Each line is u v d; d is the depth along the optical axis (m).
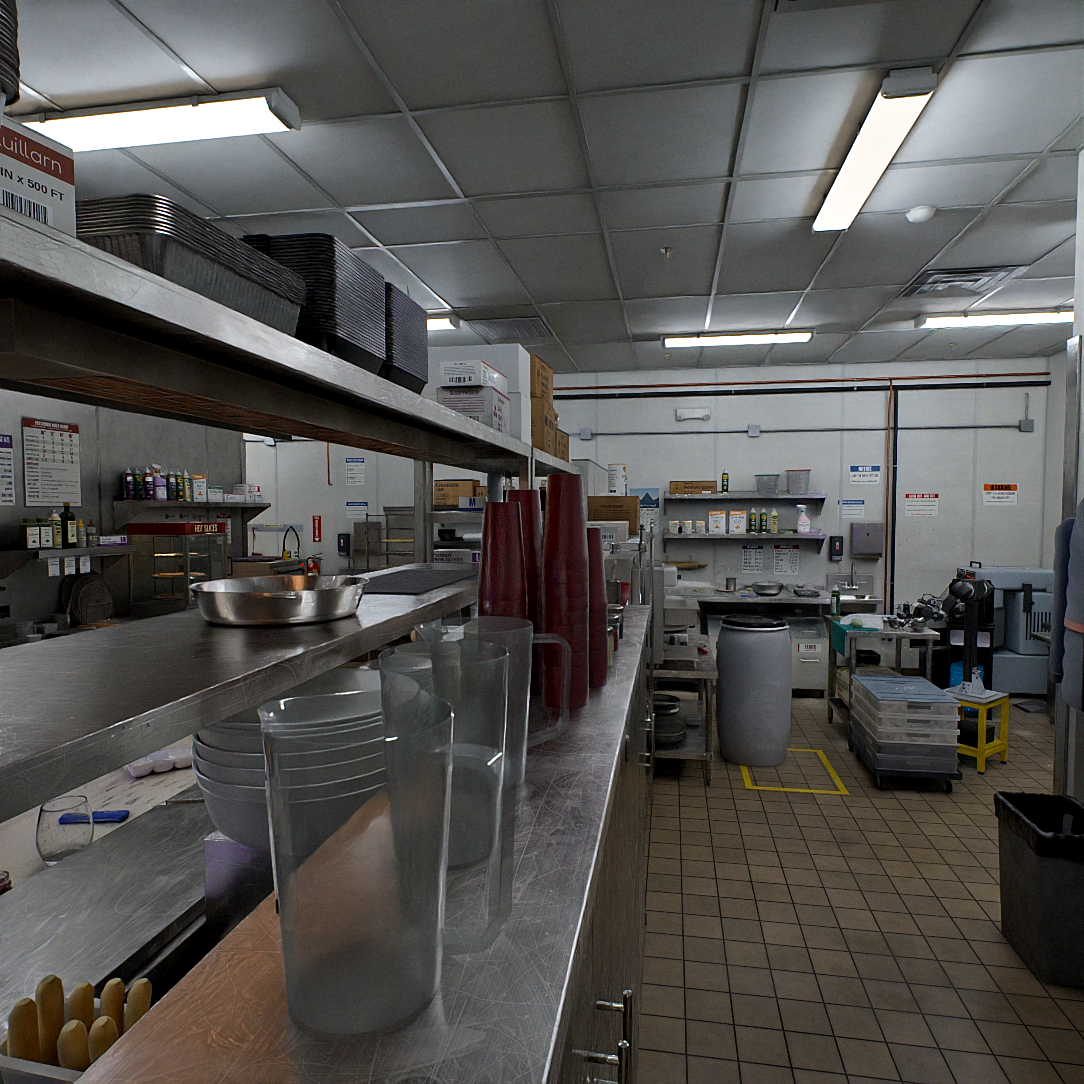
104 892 1.176
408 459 7.806
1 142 0.613
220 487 6.109
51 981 0.790
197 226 0.832
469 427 1.874
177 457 5.958
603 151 2.864
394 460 7.833
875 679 4.750
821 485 7.094
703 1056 2.218
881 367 6.948
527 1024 0.477
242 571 6.219
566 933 0.579
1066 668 2.712
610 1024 1.083
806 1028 2.337
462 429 1.812
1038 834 2.527
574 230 3.673
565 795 0.860
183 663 0.955
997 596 6.350
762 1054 2.226
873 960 2.689
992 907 3.046
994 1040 2.283
